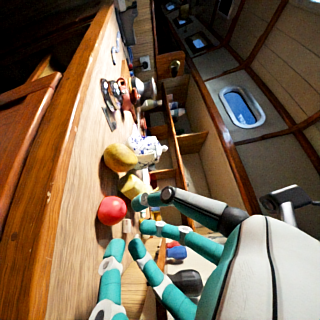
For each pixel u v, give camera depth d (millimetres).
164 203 85
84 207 150
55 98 147
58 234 107
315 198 399
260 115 576
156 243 475
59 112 132
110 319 51
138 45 702
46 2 483
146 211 529
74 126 128
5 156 126
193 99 918
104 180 213
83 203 149
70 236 121
